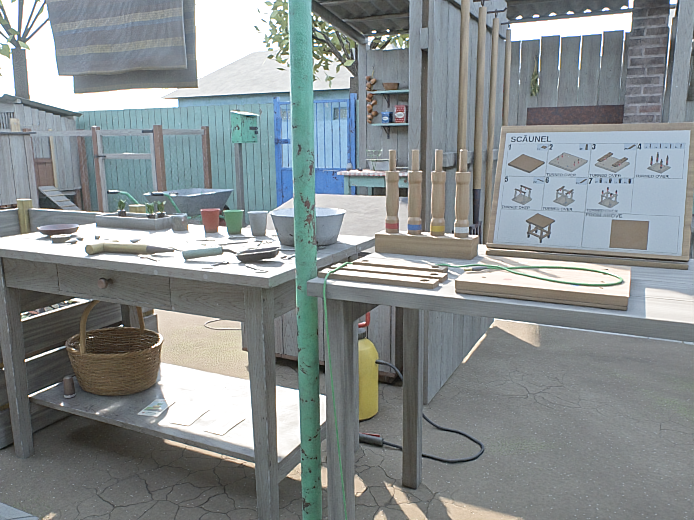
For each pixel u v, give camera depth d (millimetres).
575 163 1448
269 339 1467
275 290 1493
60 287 1755
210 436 1722
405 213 2816
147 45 1347
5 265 1851
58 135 7094
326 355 1270
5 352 1918
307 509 1398
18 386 1942
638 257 1339
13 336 1908
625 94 4898
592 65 5230
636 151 1395
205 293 1511
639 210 1366
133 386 2006
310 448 1364
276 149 6946
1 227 2822
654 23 4717
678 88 3831
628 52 4836
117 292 1652
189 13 1338
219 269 1444
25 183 4344
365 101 6225
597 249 1387
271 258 1516
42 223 2854
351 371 1291
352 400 1308
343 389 1267
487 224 2756
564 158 1461
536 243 1447
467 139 2553
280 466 1588
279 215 1865
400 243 1503
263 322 1437
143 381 2022
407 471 1793
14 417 1962
